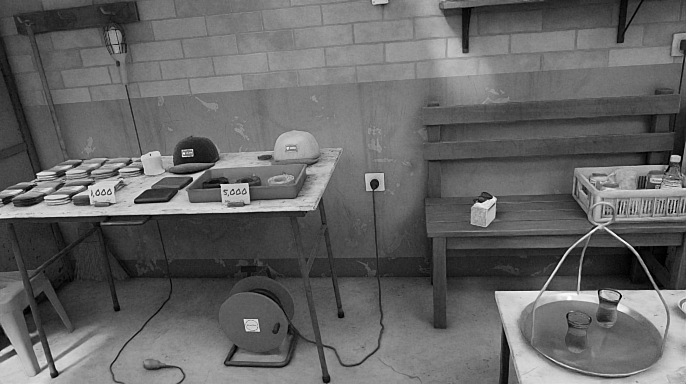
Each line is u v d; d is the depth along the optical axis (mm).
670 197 1679
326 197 2265
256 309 1795
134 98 2215
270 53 2058
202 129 2225
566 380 1036
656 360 1043
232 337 1864
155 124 2248
